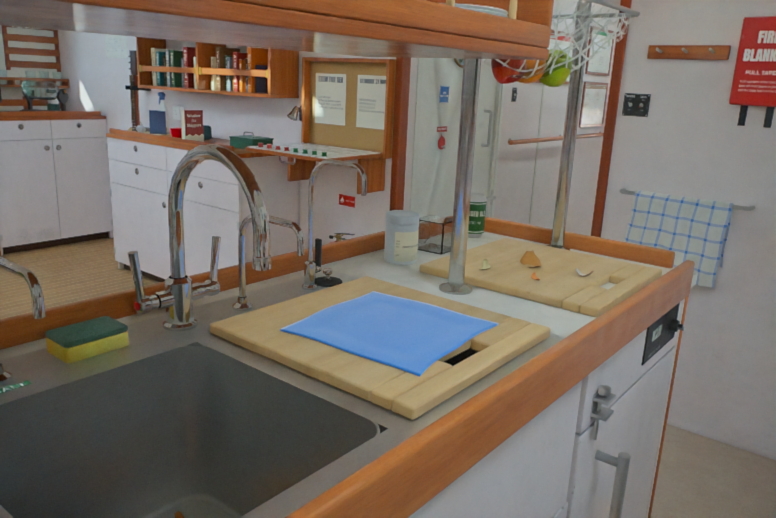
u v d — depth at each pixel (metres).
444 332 1.026
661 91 2.457
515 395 0.829
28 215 4.646
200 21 0.601
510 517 0.956
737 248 2.389
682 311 1.542
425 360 0.916
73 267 4.383
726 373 2.490
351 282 1.263
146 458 0.964
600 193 2.661
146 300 0.989
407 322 1.061
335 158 3.013
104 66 4.845
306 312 1.091
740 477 2.315
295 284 1.294
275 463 0.921
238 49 3.850
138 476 0.958
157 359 0.951
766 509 2.142
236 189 3.441
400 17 0.772
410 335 1.008
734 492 2.226
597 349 1.047
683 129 2.432
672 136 2.461
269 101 3.803
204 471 1.027
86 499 0.898
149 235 4.052
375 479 0.615
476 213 1.737
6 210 4.525
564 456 1.091
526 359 0.987
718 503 2.162
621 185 2.613
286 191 3.697
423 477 0.685
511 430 0.841
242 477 0.976
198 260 3.771
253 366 0.922
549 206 4.826
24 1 0.487
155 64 4.186
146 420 0.953
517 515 0.977
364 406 0.823
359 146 3.419
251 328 1.011
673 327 1.447
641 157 2.545
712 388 2.532
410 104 3.289
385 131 3.233
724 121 2.343
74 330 0.939
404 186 3.366
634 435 1.419
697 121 2.398
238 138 3.608
